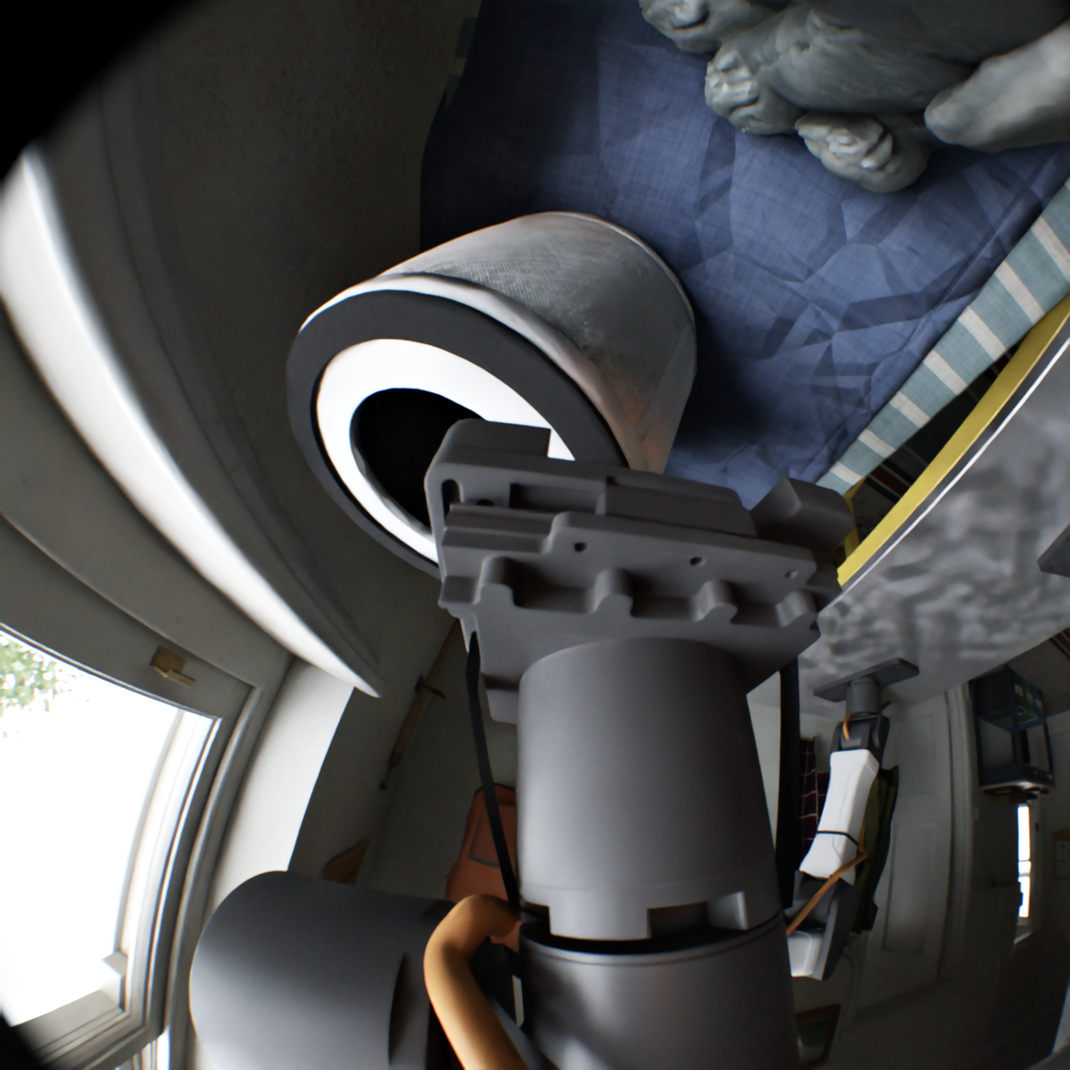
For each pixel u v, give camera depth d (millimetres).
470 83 90
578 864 56
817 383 218
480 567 64
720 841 58
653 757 64
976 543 315
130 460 93
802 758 1467
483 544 60
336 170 107
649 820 58
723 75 74
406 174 154
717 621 74
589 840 57
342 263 163
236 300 107
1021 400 191
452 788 991
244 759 357
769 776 1384
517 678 90
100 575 126
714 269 175
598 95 100
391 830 870
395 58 71
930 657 512
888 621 462
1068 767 2126
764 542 69
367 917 51
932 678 566
